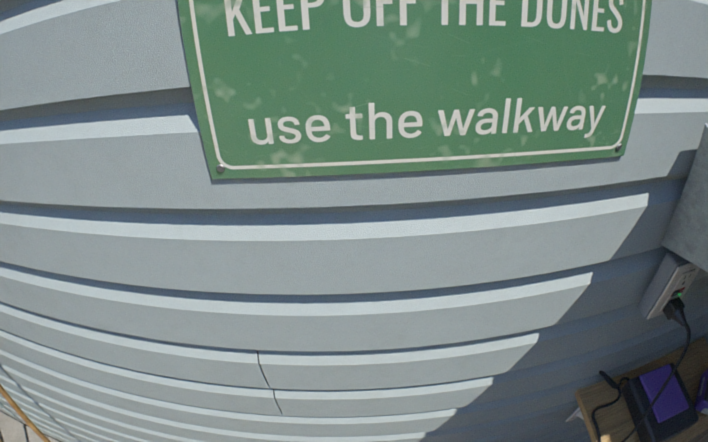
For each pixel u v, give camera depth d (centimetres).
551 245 39.3
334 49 29.5
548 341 49.0
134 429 73.1
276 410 57.8
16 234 40.1
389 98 31.3
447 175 34.9
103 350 51.8
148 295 44.7
